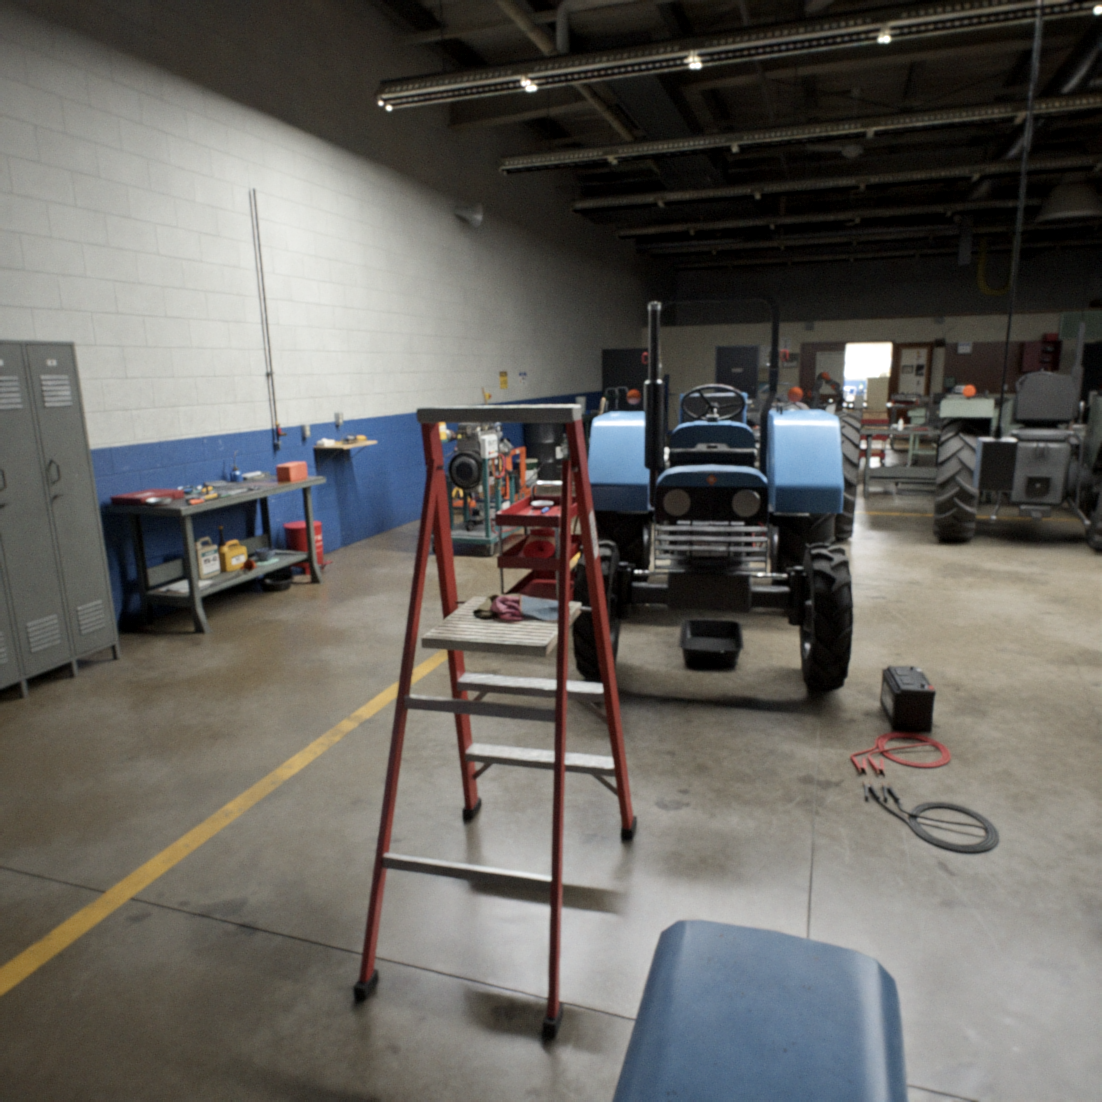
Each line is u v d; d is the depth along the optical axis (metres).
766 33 5.305
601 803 3.103
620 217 14.388
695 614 5.446
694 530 3.613
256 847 2.859
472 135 9.966
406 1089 1.882
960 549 7.175
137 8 5.225
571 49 8.844
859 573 6.424
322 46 7.063
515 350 11.669
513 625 2.336
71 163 4.839
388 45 8.063
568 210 13.573
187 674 4.533
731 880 2.623
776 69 8.127
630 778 3.288
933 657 4.566
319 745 3.633
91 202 4.982
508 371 11.461
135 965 2.297
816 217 12.016
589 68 5.801
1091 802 3.042
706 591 3.691
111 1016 2.115
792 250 21.671
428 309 9.136
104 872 2.732
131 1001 2.164
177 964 2.297
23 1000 2.175
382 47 7.962
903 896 2.528
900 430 9.633
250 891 2.616
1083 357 15.657
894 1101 1.349
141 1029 2.071
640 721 3.815
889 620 5.238
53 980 2.245
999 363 16.852
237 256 6.208
